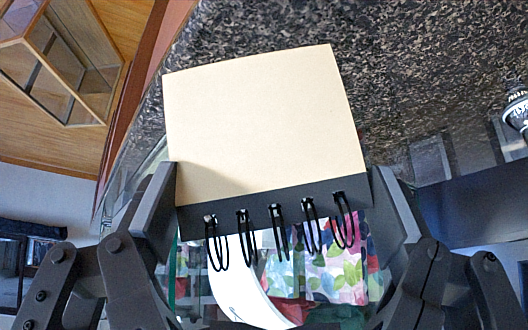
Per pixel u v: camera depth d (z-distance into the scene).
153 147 0.346
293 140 0.103
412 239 0.074
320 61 0.108
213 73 0.110
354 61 0.193
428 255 0.066
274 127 0.104
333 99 0.105
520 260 1.682
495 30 0.143
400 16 0.148
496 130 0.287
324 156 0.102
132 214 0.086
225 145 0.104
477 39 0.155
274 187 0.101
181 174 0.103
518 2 0.116
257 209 0.100
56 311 0.054
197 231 0.100
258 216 0.099
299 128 0.104
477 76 0.194
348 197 0.099
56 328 0.053
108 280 0.062
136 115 0.278
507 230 0.878
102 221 1.101
